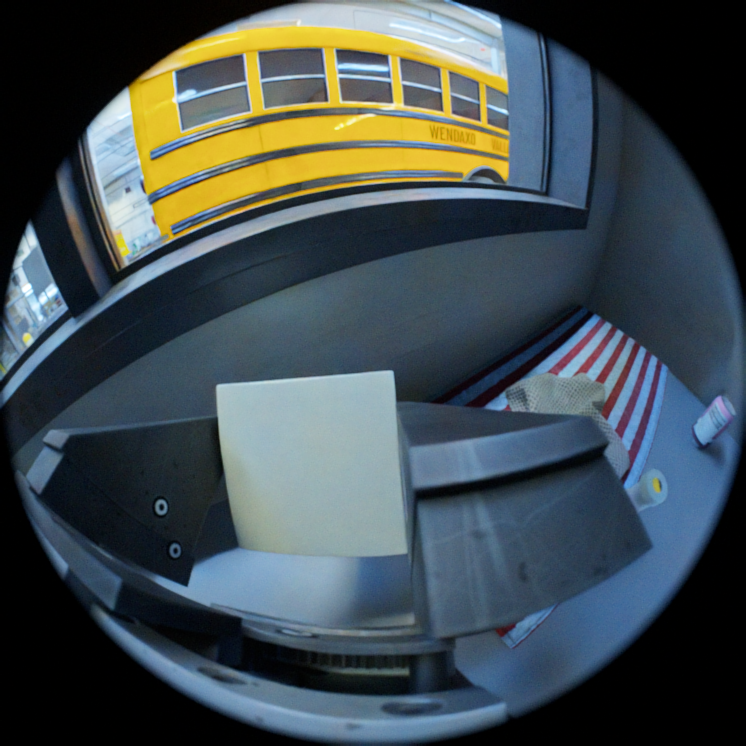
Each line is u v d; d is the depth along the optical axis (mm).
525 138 358
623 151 314
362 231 179
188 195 1343
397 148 1935
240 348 207
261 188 1647
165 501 60
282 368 245
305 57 1406
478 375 408
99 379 126
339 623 174
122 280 165
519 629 139
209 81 1238
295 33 699
